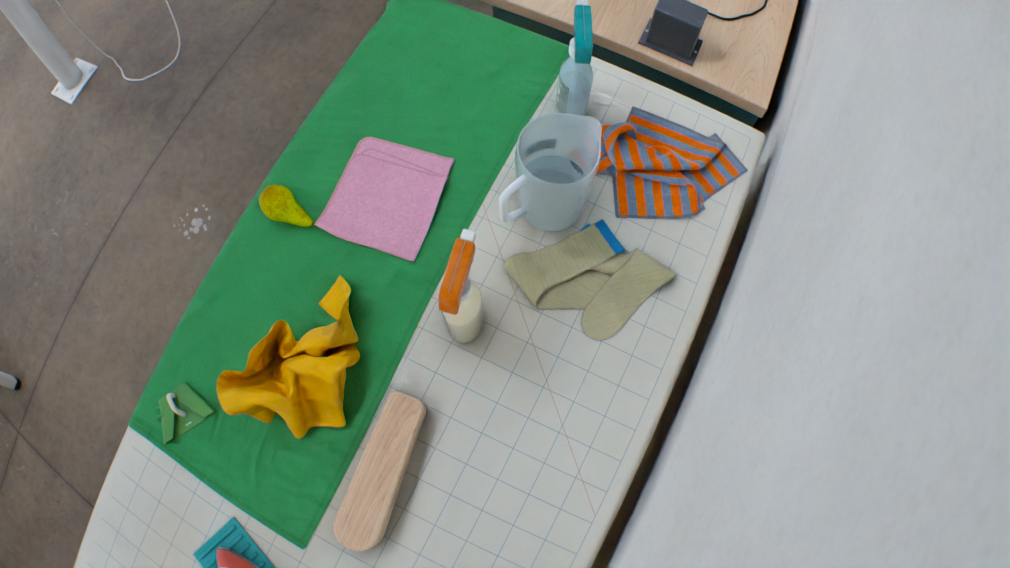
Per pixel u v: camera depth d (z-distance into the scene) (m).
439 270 1.012
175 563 0.857
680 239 1.032
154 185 2.055
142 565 0.851
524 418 0.942
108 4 2.364
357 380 0.956
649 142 1.087
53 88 2.219
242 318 0.985
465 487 0.910
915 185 0.432
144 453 0.912
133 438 0.919
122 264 1.961
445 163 1.067
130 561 0.851
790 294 0.679
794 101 1.121
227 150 2.094
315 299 0.995
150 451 0.913
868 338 0.424
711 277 1.013
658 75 1.333
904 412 0.323
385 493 0.864
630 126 1.067
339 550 0.877
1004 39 0.302
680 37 1.212
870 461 0.339
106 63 2.244
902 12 0.578
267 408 0.926
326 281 1.005
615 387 0.957
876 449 0.338
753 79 1.255
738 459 0.598
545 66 1.135
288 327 0.928
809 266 0.650
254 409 0.903
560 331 0.984
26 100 2.209
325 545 0.878
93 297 1.923
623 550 0.876
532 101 1.111
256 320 0.984
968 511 0.210
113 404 1.810
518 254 1.006
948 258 0.338
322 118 1.099
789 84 1.251
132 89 2.192
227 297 0.995
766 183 1.098
